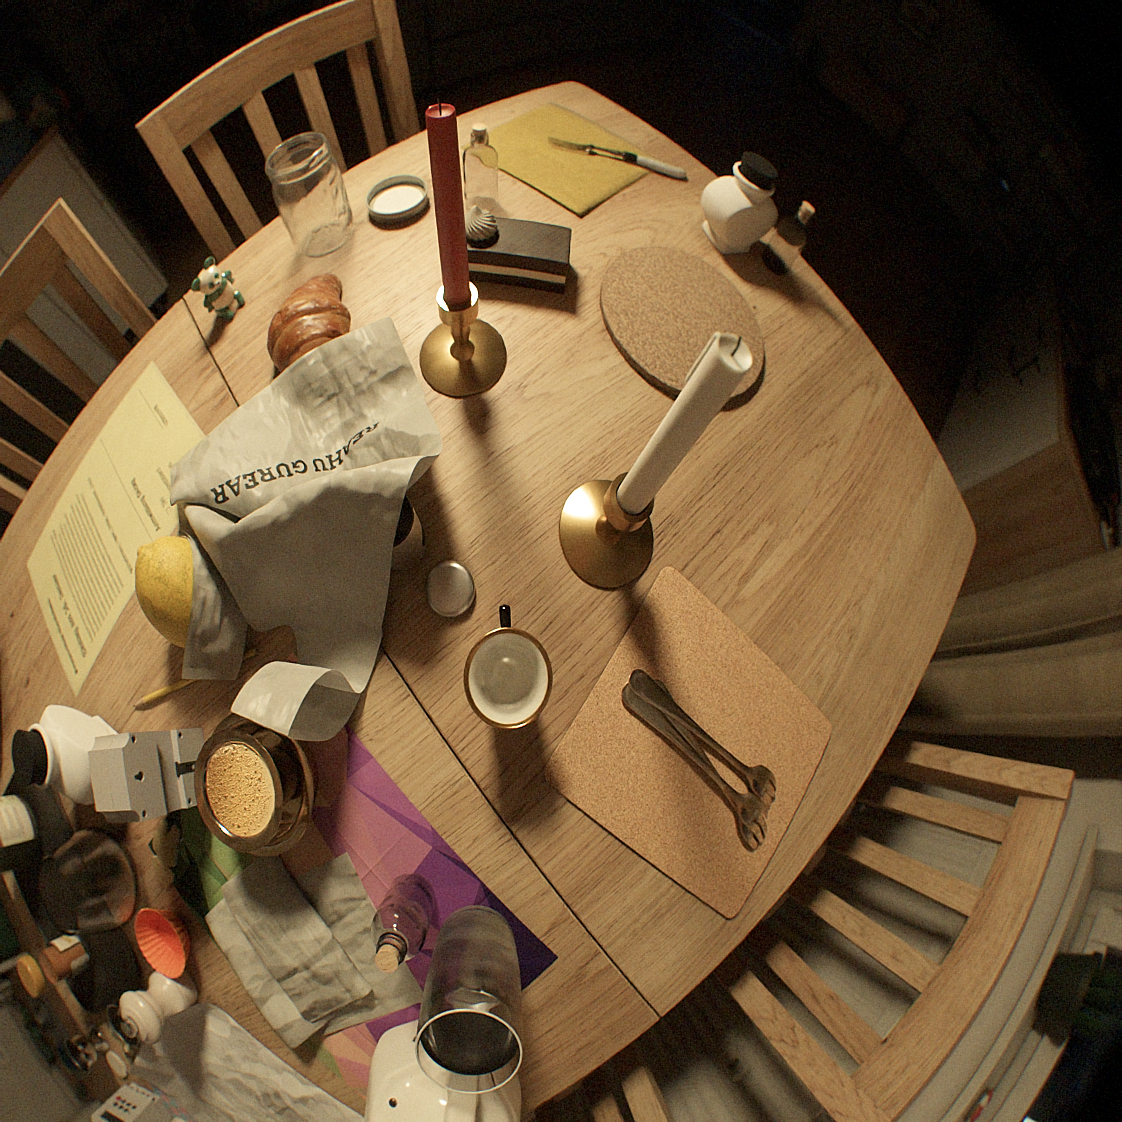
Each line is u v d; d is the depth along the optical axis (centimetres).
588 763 34.6
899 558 36.6
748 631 36.0
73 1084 86.4
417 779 34.9
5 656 36.4
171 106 27.1
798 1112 36.6
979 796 29.9
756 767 33.5
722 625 35.8
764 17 189.2
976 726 55.1
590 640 36.1
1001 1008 21.1
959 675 62.7
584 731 34.9
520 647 30.9
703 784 34.2
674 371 37.8
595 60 146.4
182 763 31.4
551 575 36.7
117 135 159.3
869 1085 18.1
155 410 39.4
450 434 38.2
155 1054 28.4
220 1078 30.5
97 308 42.2
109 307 101.4
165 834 33.4
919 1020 19.1
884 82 112.4
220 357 39.9
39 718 35.5
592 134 43.8
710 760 34.5
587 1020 32.1
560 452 37.9
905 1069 16.2
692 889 33.2
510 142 43.3
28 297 30.7
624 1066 41.7
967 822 29.4
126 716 35.6
